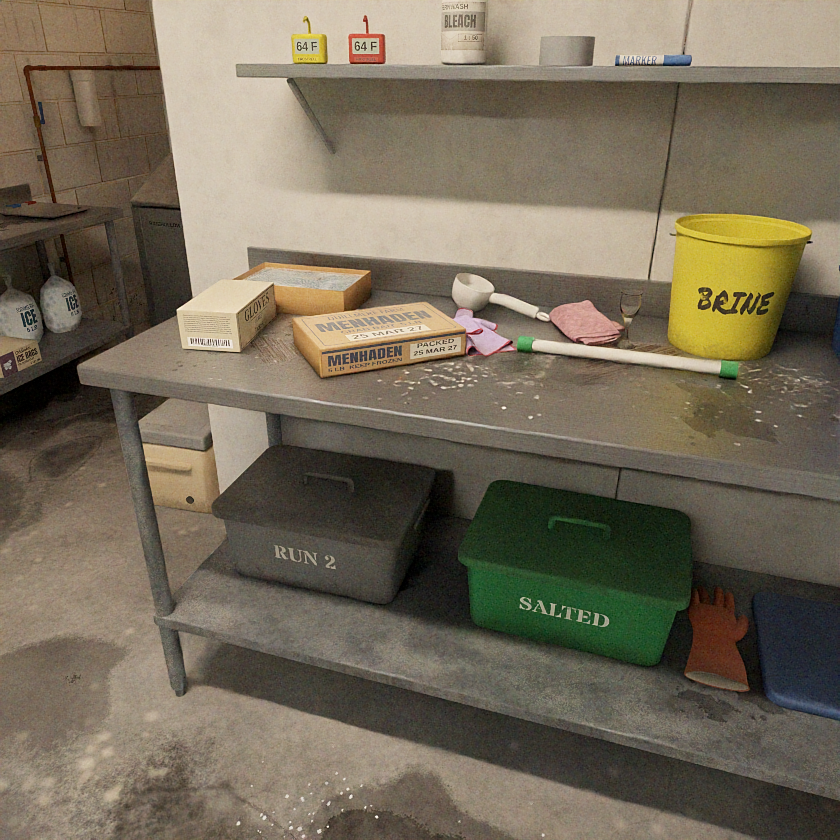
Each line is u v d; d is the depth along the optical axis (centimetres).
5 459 277.4
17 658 185.0
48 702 172.3
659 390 124.0
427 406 117.7
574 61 130.3
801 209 143.7
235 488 172.4
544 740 163.4
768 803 149.7
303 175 173.0
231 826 144.6
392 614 162.9
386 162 165.4
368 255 176.6
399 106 159.2
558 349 136.5
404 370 131.0
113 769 156.1
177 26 166.9
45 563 220.1
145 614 200.0
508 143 155.5
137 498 147.6
